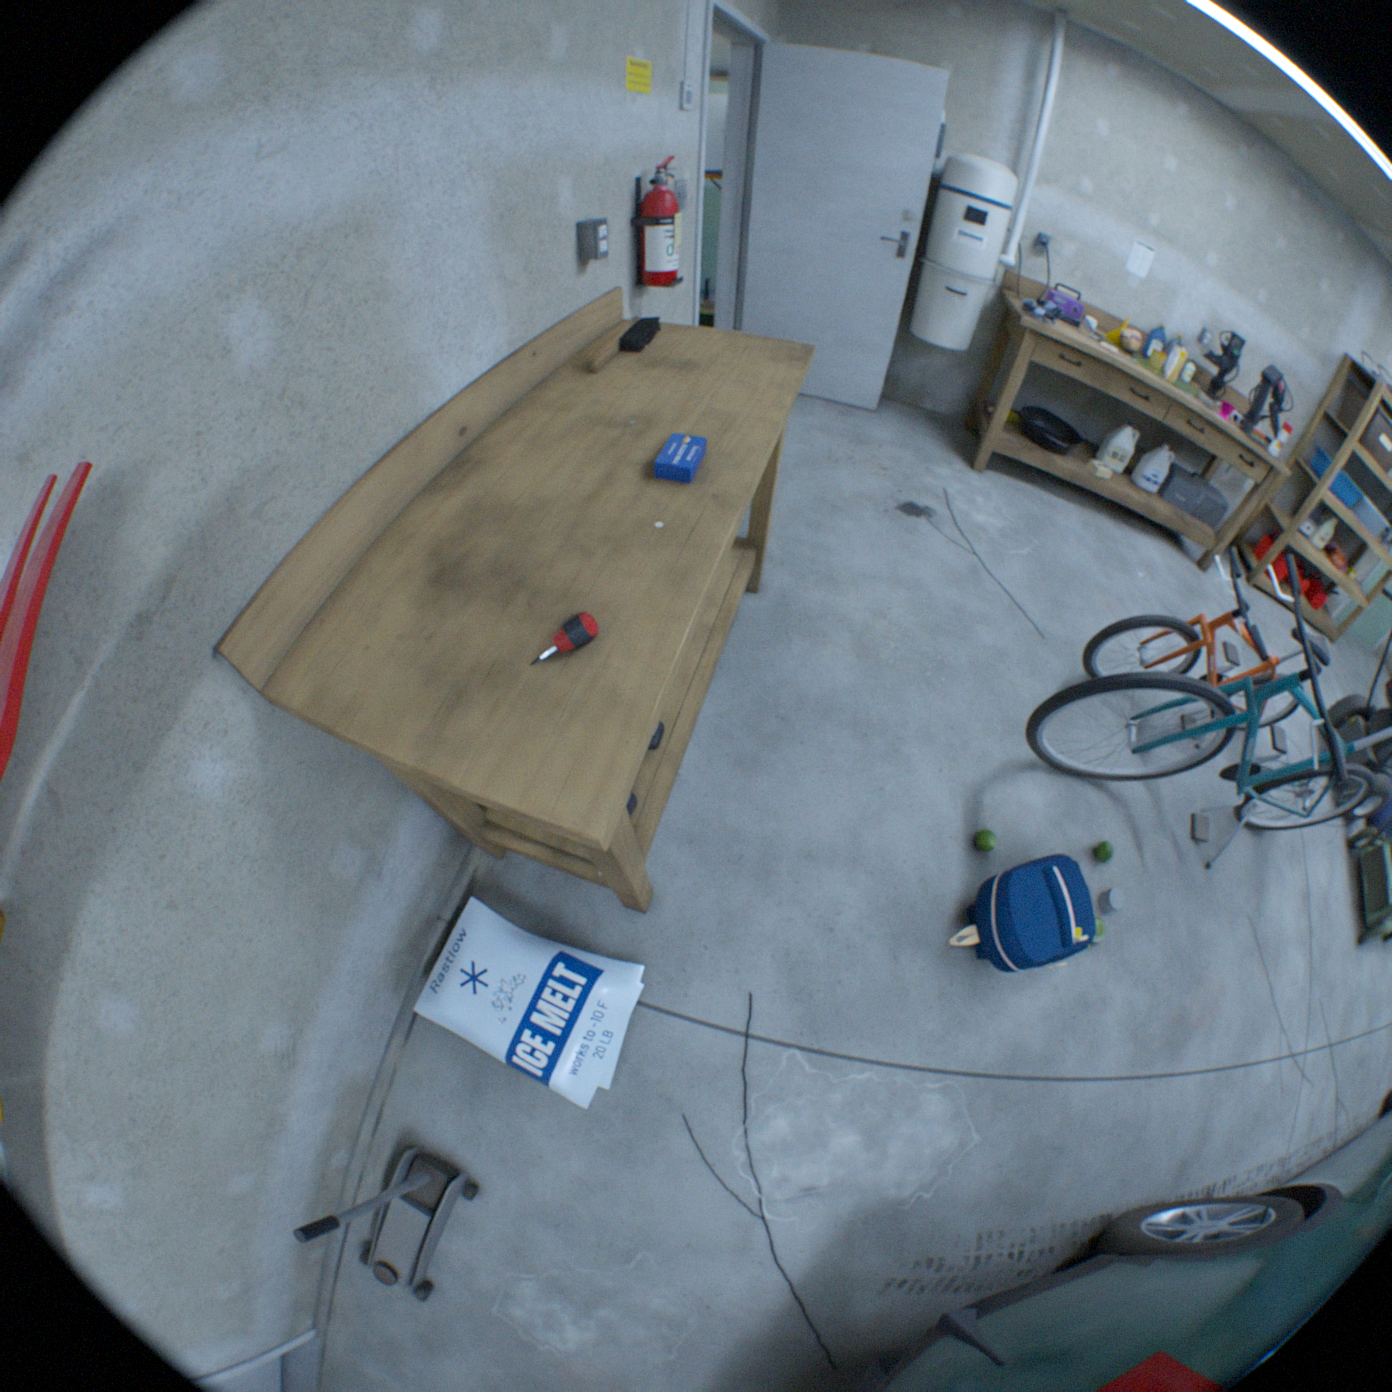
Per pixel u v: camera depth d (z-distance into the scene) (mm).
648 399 951
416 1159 789
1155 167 1013
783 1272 752
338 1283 530
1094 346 1643
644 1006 1142
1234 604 2134
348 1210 465
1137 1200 717
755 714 1597
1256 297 1219
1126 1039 1040
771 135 1538
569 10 390
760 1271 756
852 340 2385
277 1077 611
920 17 845
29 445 141
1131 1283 315
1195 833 1271
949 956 1220
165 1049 363
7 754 106
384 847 955
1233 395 1748
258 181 240
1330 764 897
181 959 436
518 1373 473
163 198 139
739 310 2444
